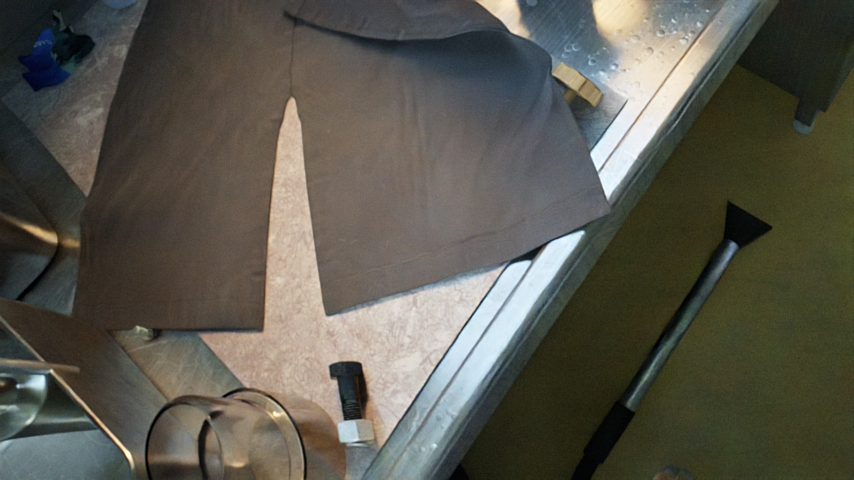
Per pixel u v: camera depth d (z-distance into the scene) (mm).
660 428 1230
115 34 496
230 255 426
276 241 434
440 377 411
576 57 497
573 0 516
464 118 470
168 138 457
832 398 1260
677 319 1270
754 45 1235
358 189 449
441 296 427
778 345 1294
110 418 292
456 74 484
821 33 1095
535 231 436
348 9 499
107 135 456
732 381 1267
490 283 432
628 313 1307
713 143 1442
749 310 1317
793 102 1483
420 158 459
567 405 1238
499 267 436
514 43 483
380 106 472
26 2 486
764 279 1341
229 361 400
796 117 1413
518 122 468
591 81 487
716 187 1406
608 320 1300
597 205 435
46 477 355
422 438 383
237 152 455
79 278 412
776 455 1218
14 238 380
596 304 1311
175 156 451
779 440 1229
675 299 1320
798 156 1438
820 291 1335
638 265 1342
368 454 387
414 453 379
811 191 1410
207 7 502
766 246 1365
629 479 1193
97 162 447
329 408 395
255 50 485
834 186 1416
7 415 305
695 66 482
